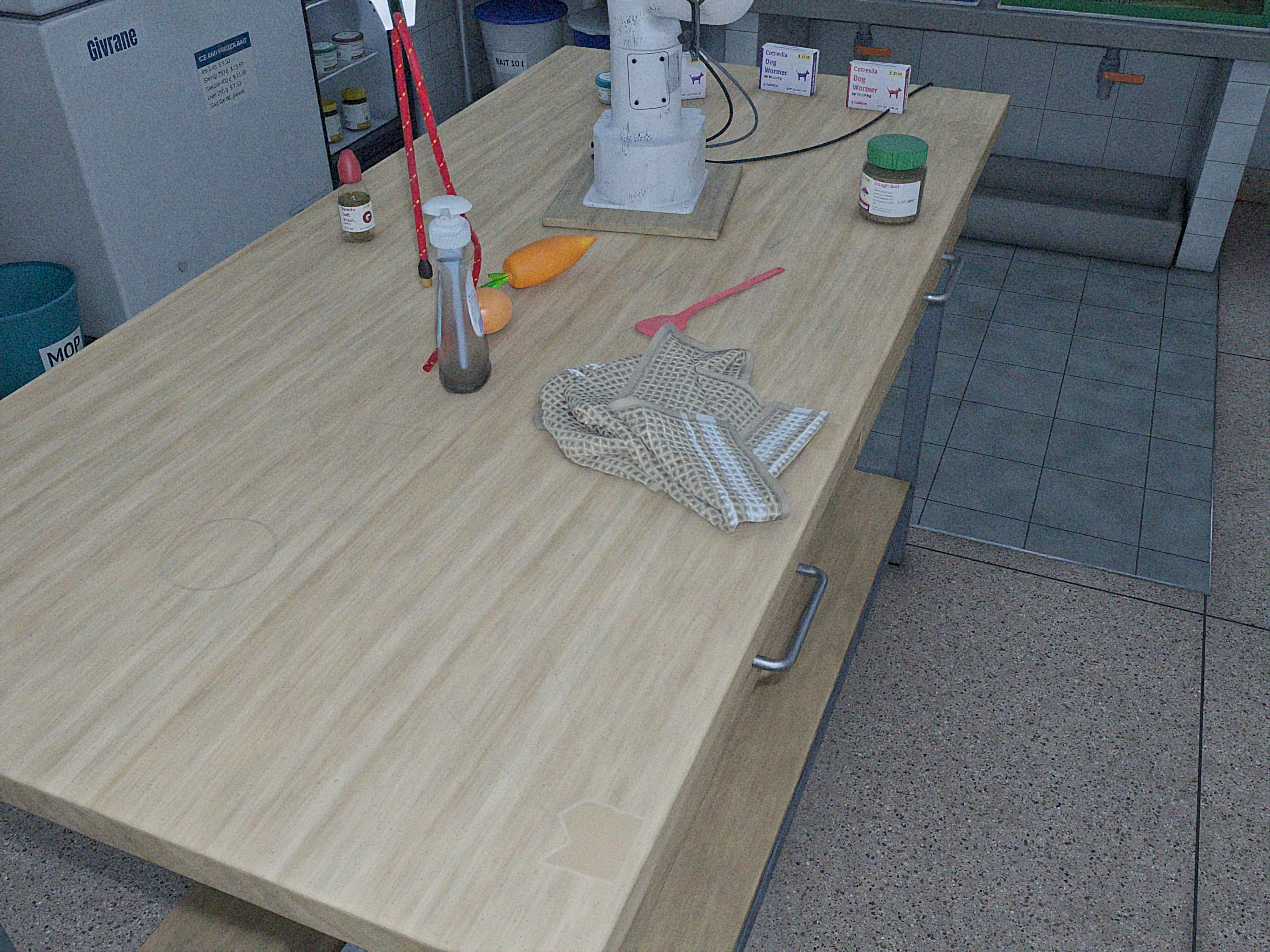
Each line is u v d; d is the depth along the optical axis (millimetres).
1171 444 2466
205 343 1118
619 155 1305
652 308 1167
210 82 2774
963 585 2115
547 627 795
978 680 1924
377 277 1229
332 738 717
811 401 1024
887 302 1173
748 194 1400
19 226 2673
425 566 848
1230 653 1969
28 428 1001
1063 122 3589
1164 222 3080
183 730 723
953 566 2159
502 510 901
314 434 989
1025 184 3484
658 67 1263
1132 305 2971
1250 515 2273
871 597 1819
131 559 857
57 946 1549
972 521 2260
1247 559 2167
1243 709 1867
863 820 1701
